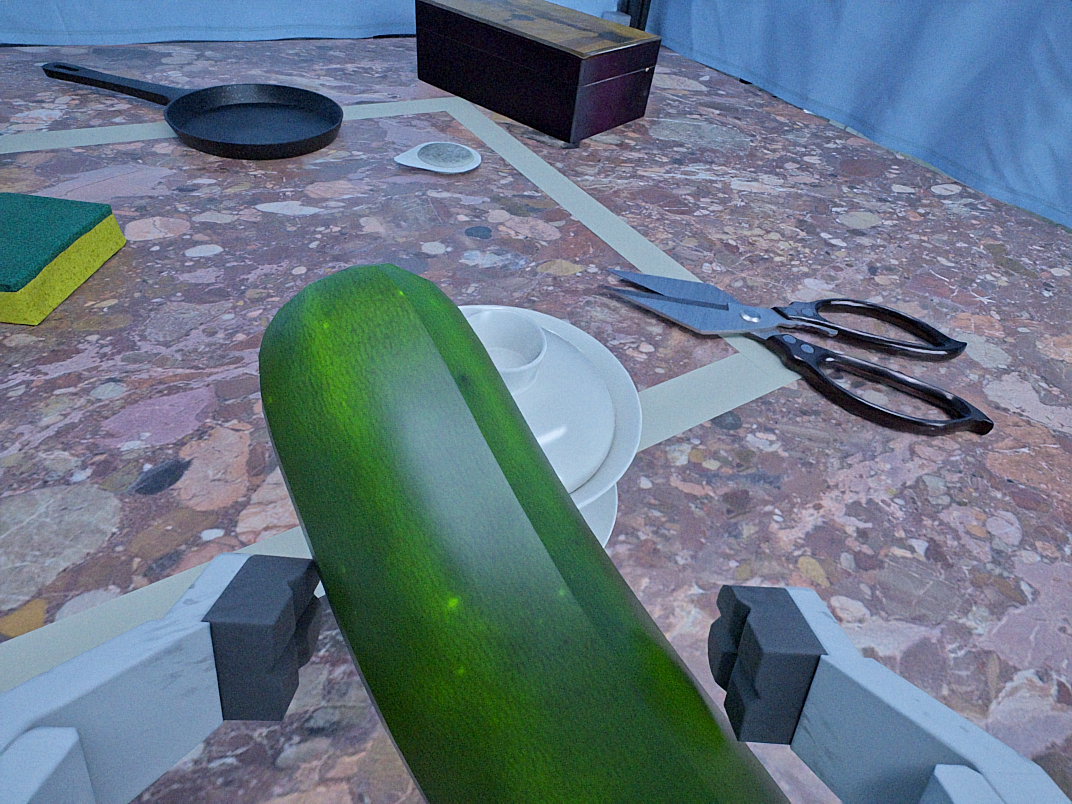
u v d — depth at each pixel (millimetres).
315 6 626
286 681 83
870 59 605
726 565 224
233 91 478
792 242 426
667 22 797
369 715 172
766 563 227
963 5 520
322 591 197
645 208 437
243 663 78
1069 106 480
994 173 535
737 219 443
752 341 331
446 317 93
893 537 243
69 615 182
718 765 81
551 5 574
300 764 162
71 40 535
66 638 177
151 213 351
